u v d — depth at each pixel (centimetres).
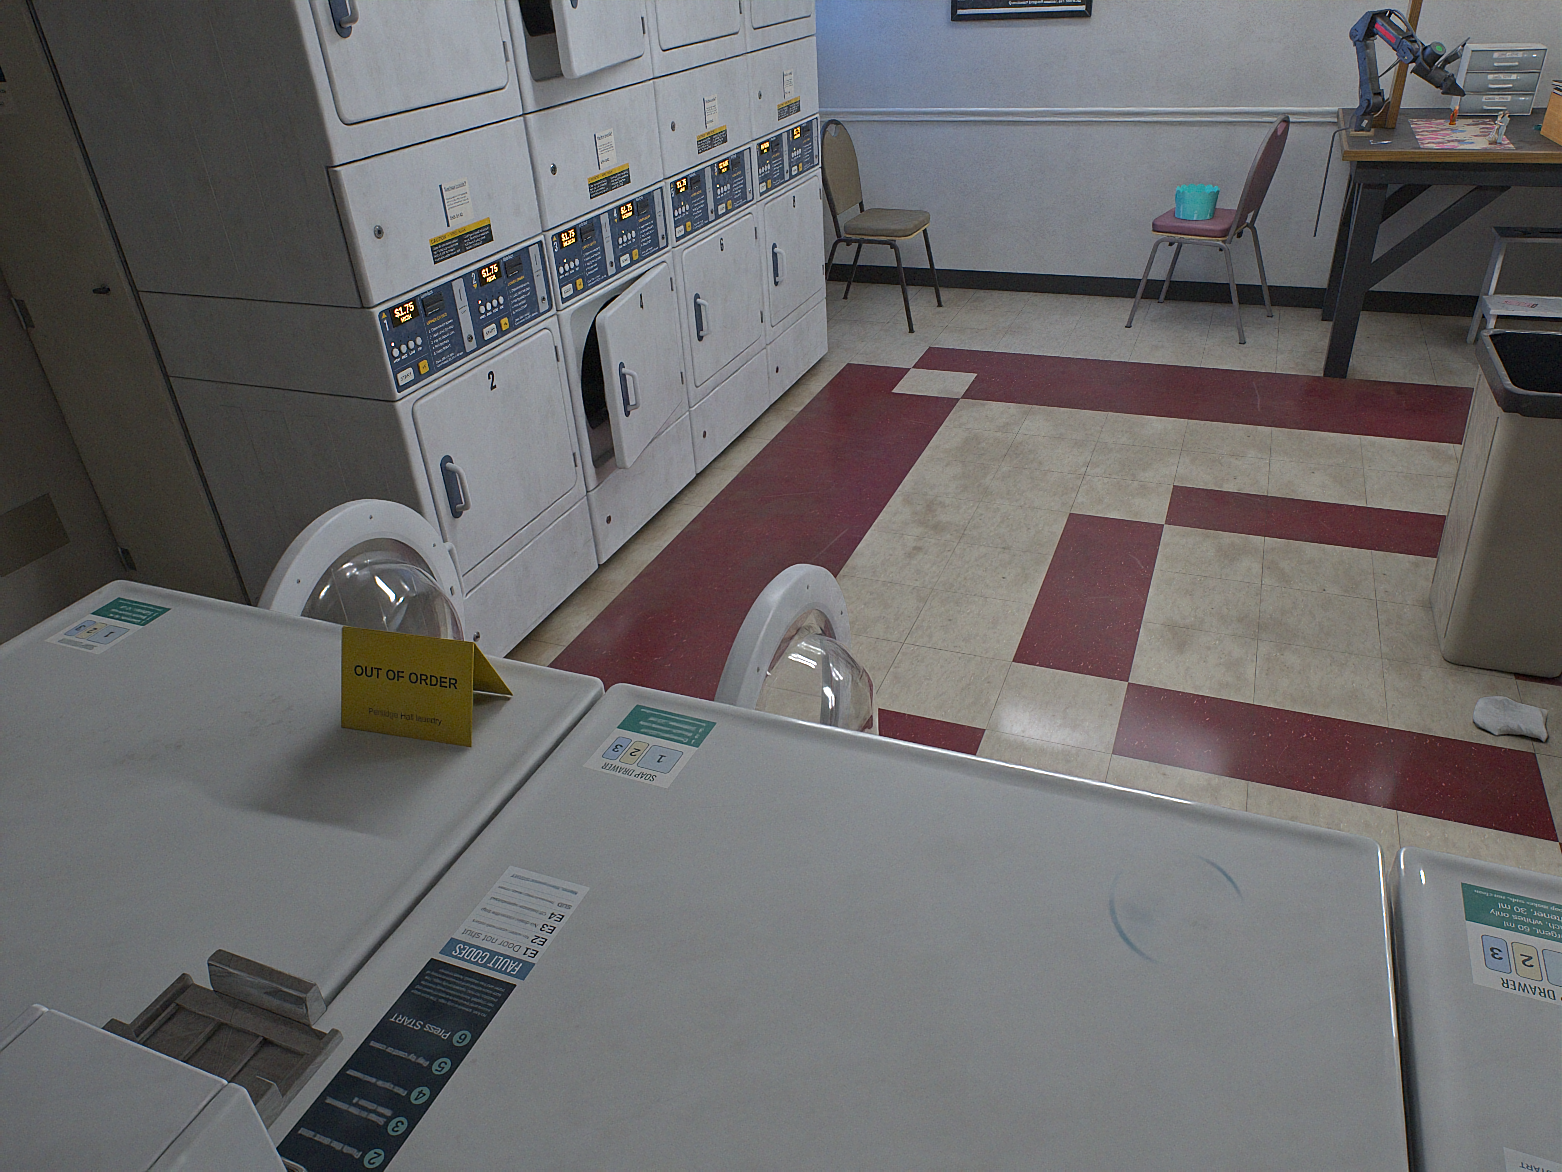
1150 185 536.3
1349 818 238.3
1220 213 506.4
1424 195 495.8
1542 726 260.3
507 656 310.8
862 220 533.1
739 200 397.4
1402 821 236.7
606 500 340.6
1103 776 254.2
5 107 244.4
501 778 95.7
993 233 576.3
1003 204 567.0
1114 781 252.5
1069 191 551.8
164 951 81.2
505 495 290.7
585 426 322.9
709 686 293.1
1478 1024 70.1
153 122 233.6
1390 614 304.9
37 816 95.1
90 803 96.2
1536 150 388.4
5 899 86.7
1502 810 237.9
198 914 84.2
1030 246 572.5
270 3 208.4
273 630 119.5
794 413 455.6
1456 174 402.7
